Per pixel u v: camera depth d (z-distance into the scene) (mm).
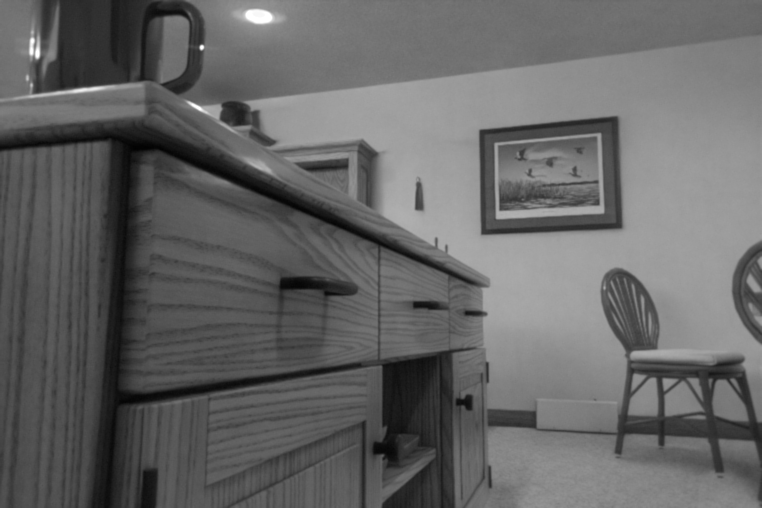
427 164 4274
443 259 1020
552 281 3927
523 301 3966
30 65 399
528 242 4002
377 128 4421
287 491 486
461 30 3654
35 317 349
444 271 1128
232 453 411
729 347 3591
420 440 1108
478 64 4114
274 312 484
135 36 408
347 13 3462
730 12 3482
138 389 340
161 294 355
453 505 1089
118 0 402
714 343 3616
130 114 332
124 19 403
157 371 349
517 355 3936
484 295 4045
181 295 372
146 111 329
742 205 3661
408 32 3678
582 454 3044
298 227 531
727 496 2309
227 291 420
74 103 344
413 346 879
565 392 3824
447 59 4038
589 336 3822
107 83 394
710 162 3740
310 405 529
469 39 3766
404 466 944
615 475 2610
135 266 350
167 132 344
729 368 2755
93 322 337
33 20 402
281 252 499
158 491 340
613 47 3883
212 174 409
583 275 3876
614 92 3957
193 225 386
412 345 874
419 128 4324
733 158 3706
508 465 2778
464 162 4196
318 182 535
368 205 4312
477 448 1338
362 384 656
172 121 344
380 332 738
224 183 422
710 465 2838
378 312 740
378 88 4456
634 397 3706
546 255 3958
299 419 508
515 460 2887
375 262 729
